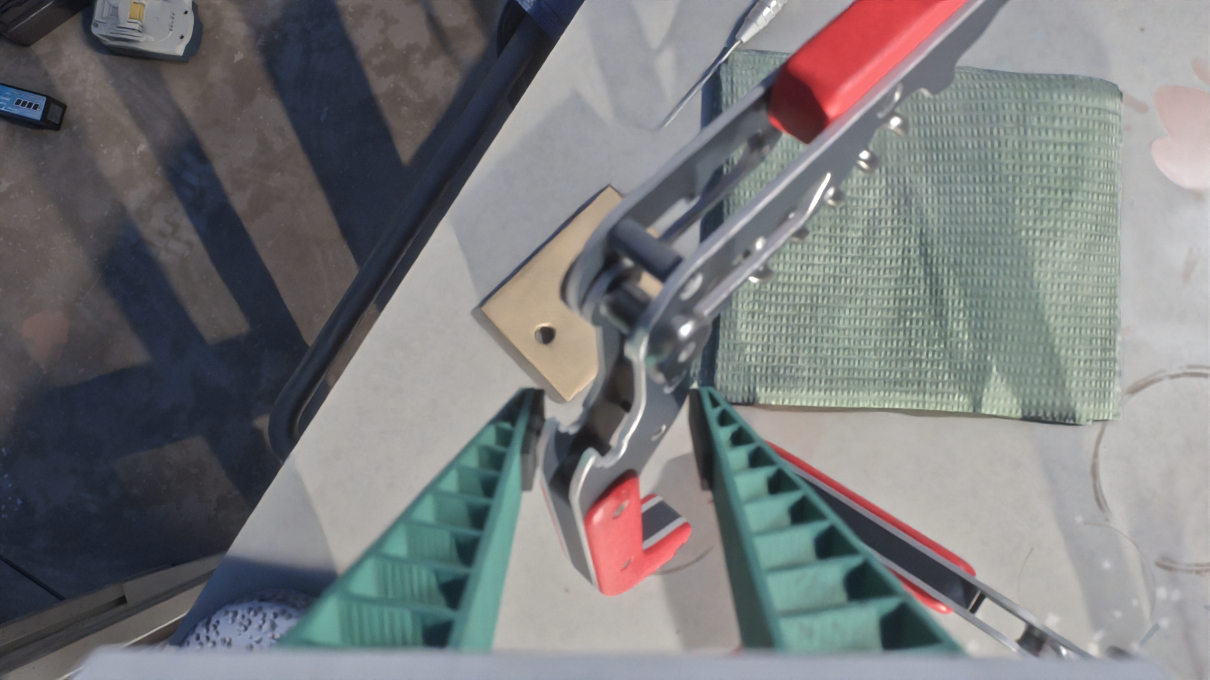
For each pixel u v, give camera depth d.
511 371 0.350
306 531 0.349
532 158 0.354
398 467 0.349
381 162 1.146
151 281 1.145
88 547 1.131
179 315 1.142
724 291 0.144
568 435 0.166
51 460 1.137
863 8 0.141
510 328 0.345
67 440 1.138
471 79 1.149
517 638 0.345
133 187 1.151
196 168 1.150
